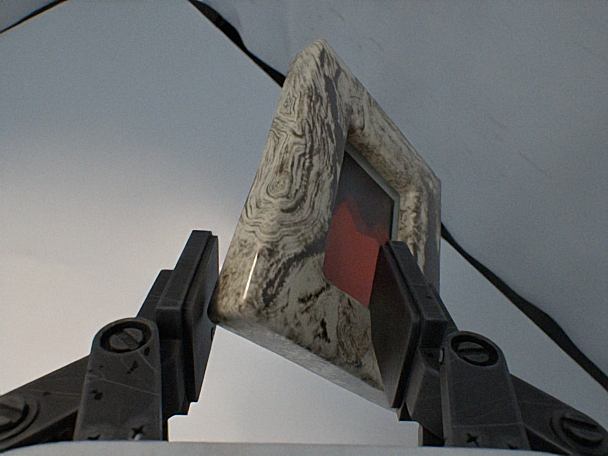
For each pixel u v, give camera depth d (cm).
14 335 44.9
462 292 45.7
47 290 46.9
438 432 9.0
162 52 61.5
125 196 51.6
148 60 60.9
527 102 29.7
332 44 46.3
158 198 51.4
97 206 51.1
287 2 45.3
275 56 57.2
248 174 52.5
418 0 32.7
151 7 65.5
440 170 43.8
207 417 41.1
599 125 26.4
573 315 41.2
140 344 8.0
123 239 49.2
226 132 55.3
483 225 42.1
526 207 35.9
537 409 7.9
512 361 42.6
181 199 51.3
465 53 32.4
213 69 59.9
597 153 27.8
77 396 7.3
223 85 58.6
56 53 61.9
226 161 53.4
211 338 11.7
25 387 7.4
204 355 10.7
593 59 24.2
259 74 59.3
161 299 8.7
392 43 37.3
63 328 45.1
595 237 32.5
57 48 62.3
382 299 11.7
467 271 46.6
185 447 5.3
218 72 59.6
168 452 5.2
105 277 47.3
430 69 37.0
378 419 40.7
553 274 39.0
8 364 43.6
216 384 42.4
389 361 10.6
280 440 40.2
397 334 10.1
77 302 46.2
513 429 6.8
